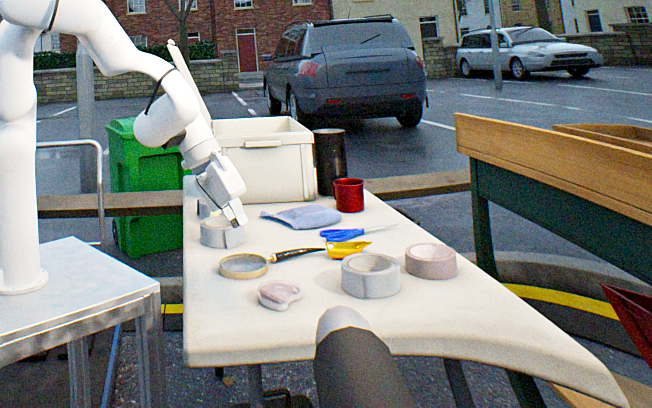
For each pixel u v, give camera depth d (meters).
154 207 2.552
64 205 2.593
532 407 1.474
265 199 1.499
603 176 1.026
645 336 1.385
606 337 2.011
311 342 0.734
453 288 0.844
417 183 2.495
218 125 1.922
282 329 0.770
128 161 2.985
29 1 0.925
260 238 1.211
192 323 0.815
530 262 2.266
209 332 0.781
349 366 0.147
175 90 0.916
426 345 0.728
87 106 4.767
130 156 2.993
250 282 0.965
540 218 1.251
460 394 0.820
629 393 1.429
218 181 0.895
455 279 0.875
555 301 2.088
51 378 1.564
